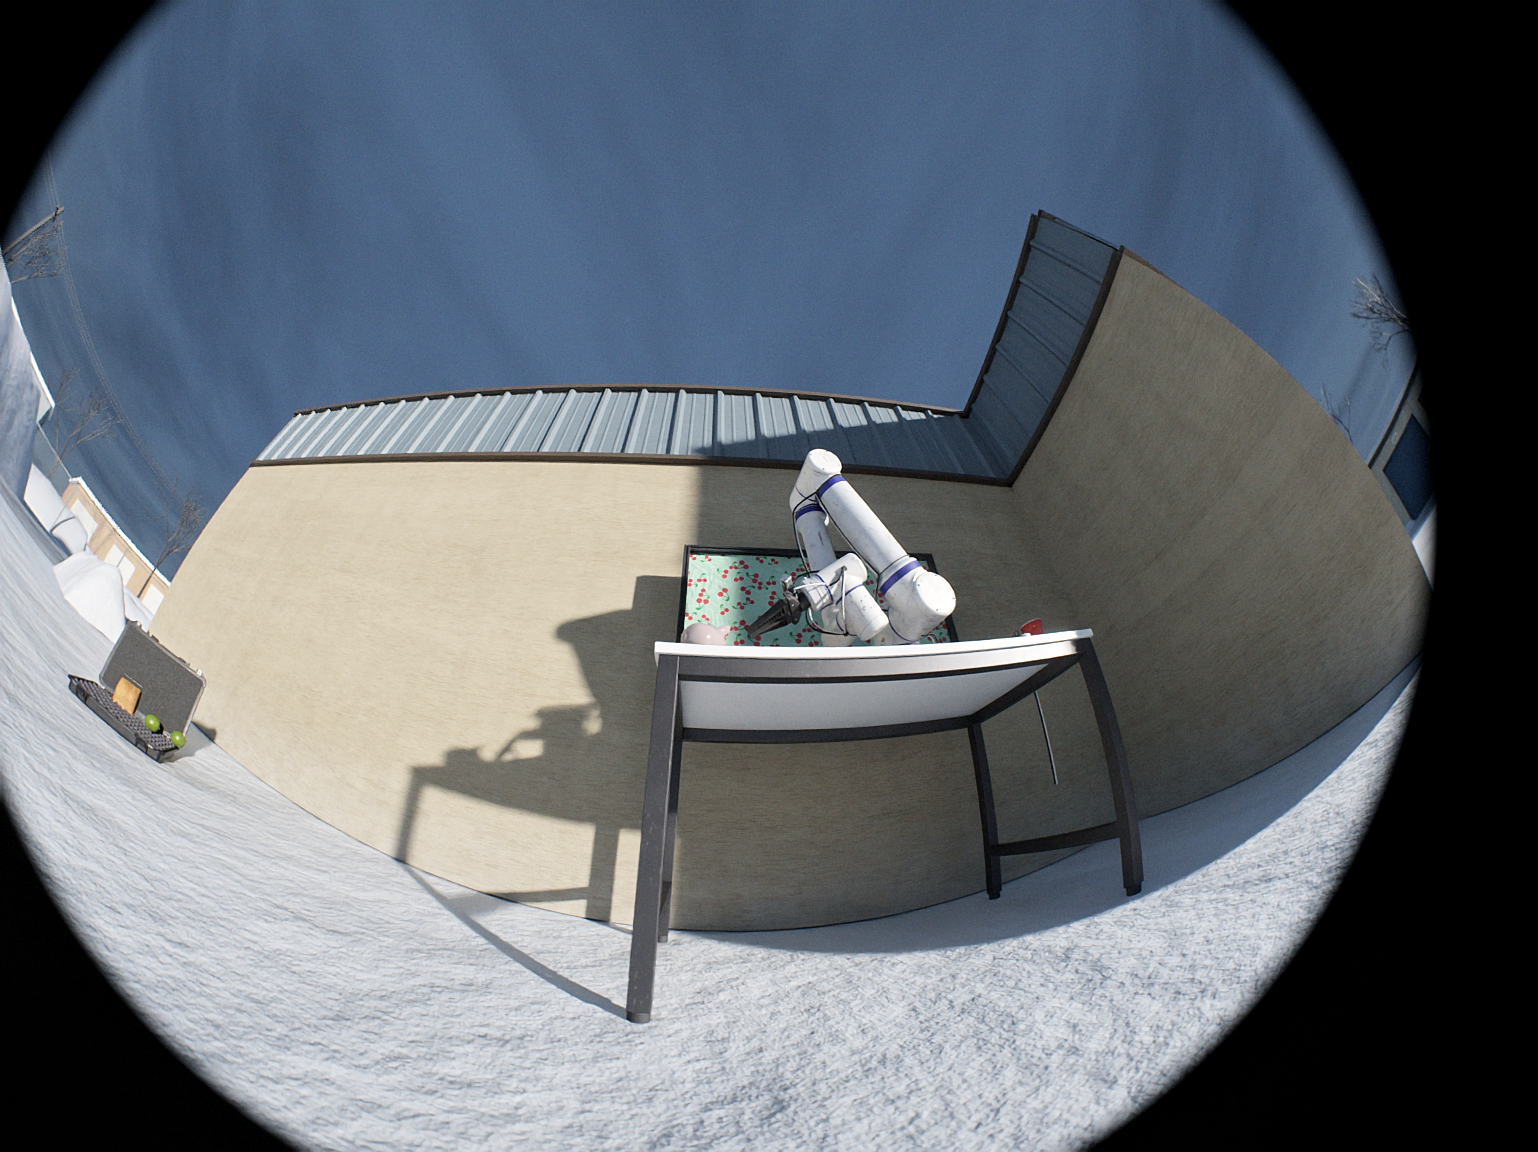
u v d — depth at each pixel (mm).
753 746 1539
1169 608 1117
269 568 2031
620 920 1050
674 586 2072
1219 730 632
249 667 1522
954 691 1103
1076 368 1805
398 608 1921
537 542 2253
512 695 1660
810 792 1396
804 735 1372
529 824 1286
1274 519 517
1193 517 1005
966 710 1301
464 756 1447
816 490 1441
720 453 2705
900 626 1174
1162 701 1037
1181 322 929
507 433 2937
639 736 1568
